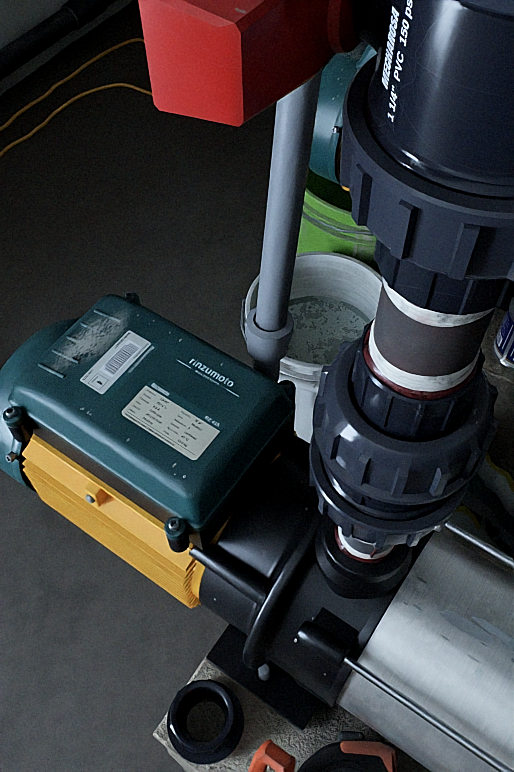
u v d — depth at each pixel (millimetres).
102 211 1407
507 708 455
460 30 159
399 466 310
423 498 328
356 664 474
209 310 1268
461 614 481
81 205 1417
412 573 497
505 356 785
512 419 827
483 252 200
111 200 1424
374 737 596
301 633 483
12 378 591
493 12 153
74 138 1529
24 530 1049
